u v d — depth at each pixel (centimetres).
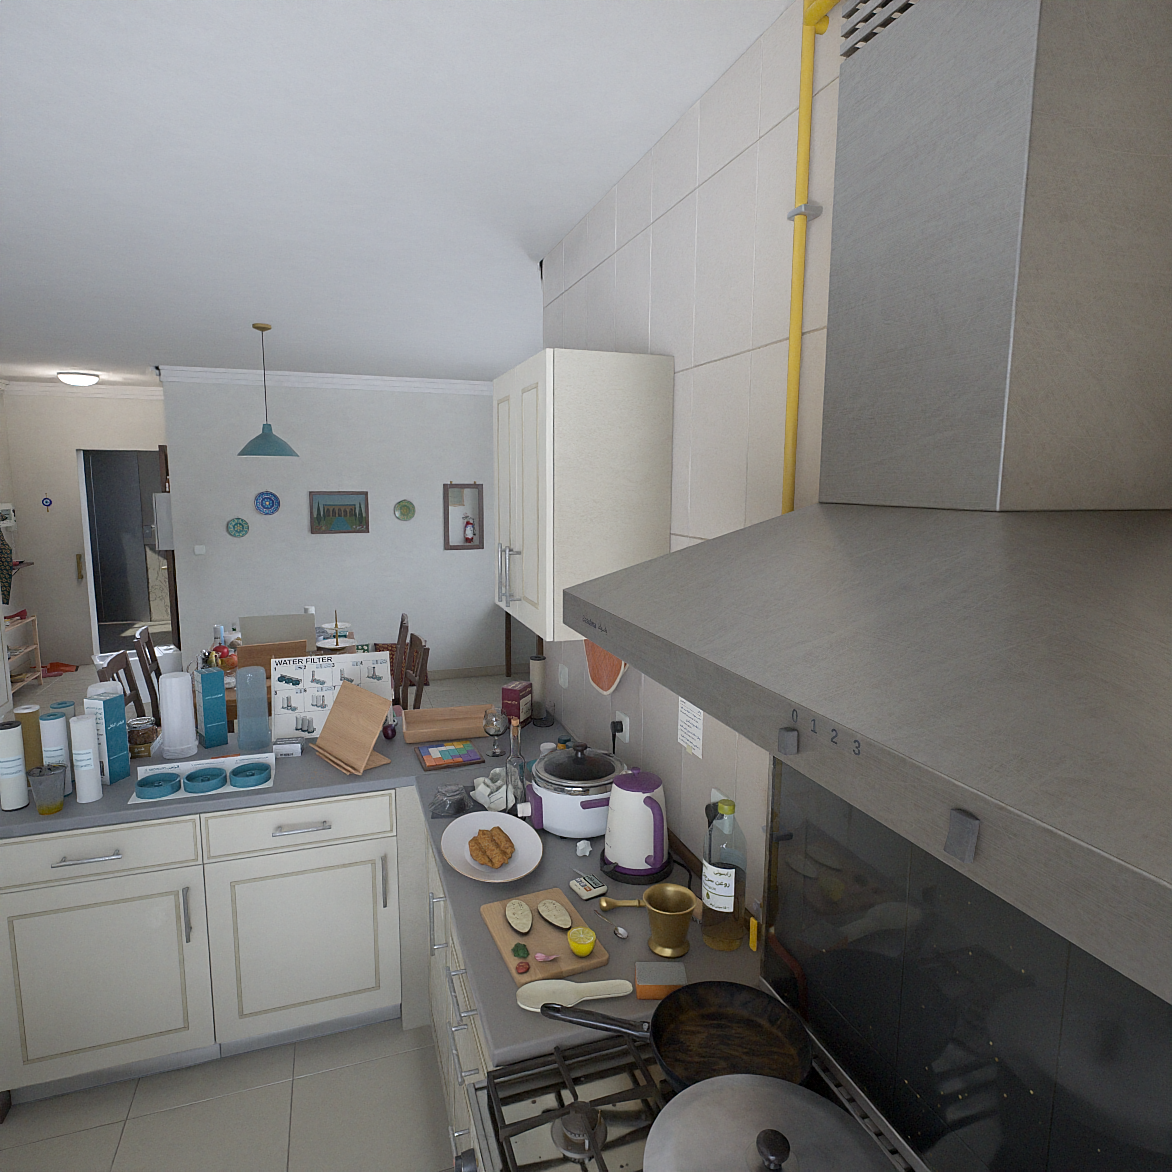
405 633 472.5
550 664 296.2
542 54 147.6
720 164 156.5
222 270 303.5
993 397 65.7
